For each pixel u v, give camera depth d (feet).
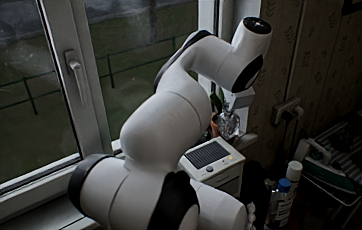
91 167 1.618
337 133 5.070
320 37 4.245
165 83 1.863
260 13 3.350
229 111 3.252
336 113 5.730
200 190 2.503
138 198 1.459
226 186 3.302
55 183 3.238
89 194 1.553
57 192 3.306
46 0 2.398
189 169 3.155
